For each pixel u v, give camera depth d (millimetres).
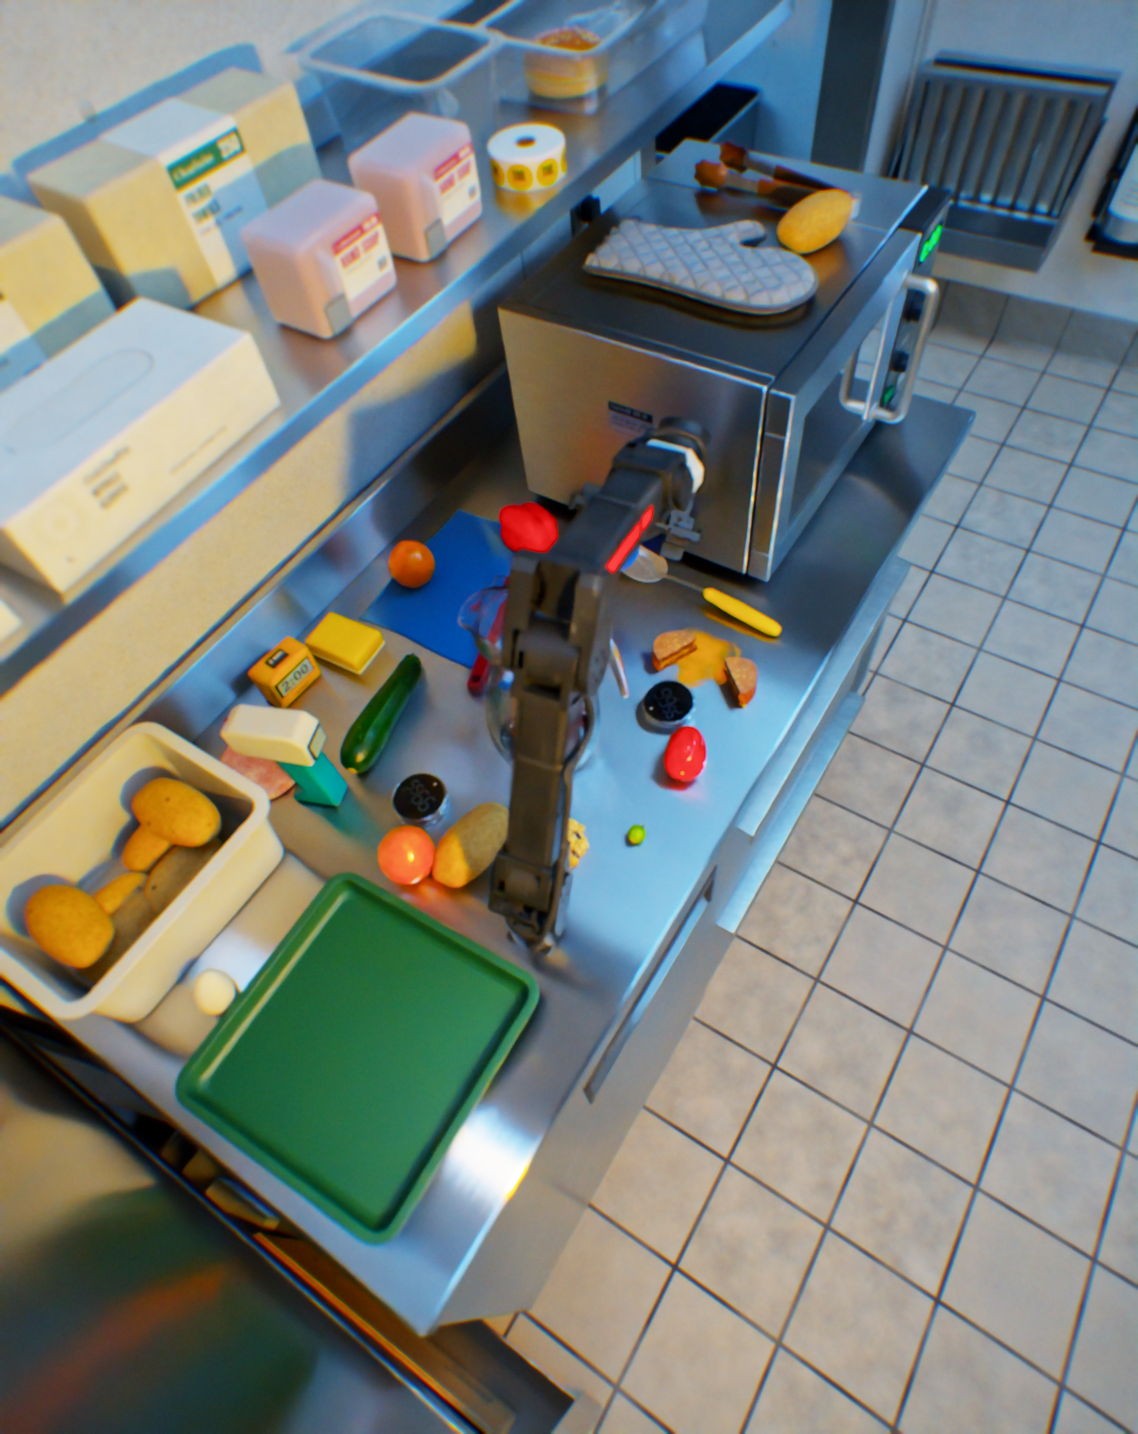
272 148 813
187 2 824
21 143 758
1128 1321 1482
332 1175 861
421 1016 941
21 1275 504
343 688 1201
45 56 748
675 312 1074
